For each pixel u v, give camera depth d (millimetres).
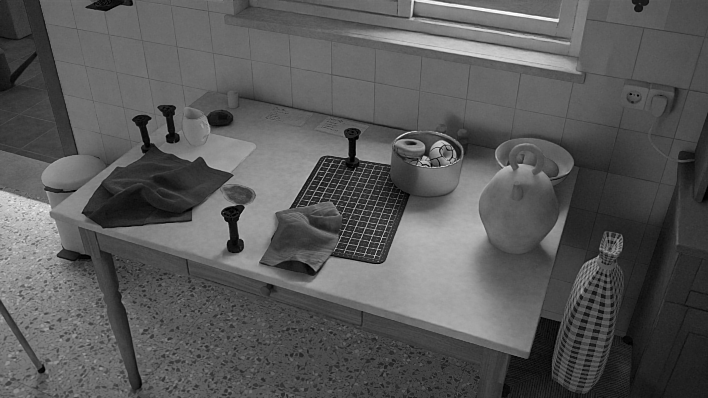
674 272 1615
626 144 1969
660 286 1768
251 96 2405
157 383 2321
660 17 1749
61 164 2732
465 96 2087
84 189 1927
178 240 1741
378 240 1742
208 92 2432
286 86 2324
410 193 1905
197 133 2076
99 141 2842
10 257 2857
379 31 2139
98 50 2569
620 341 1885
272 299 1753
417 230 1782
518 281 1623
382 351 2449
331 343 2479
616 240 1595
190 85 2486
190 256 1704
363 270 1652
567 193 1927
